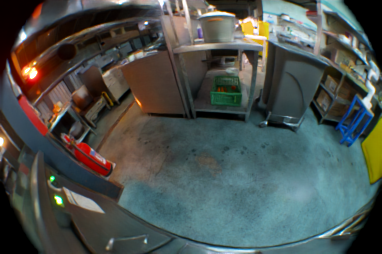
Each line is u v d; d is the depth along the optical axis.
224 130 1.209
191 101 1.202
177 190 0.874
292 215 0.484
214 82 1.383
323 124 0.898
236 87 1.433
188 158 1.067
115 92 1.930
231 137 1.133
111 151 1.299
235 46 0.636
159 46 0.932
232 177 0.865
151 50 0.919
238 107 1.166
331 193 0.381
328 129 0.820
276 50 0.630
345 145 0.543
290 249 0.198
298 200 0.543
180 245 0.372
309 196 0.512
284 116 0.903
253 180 0.801
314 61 0.401
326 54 0.526
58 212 0.083
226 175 0.888
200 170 0.965
